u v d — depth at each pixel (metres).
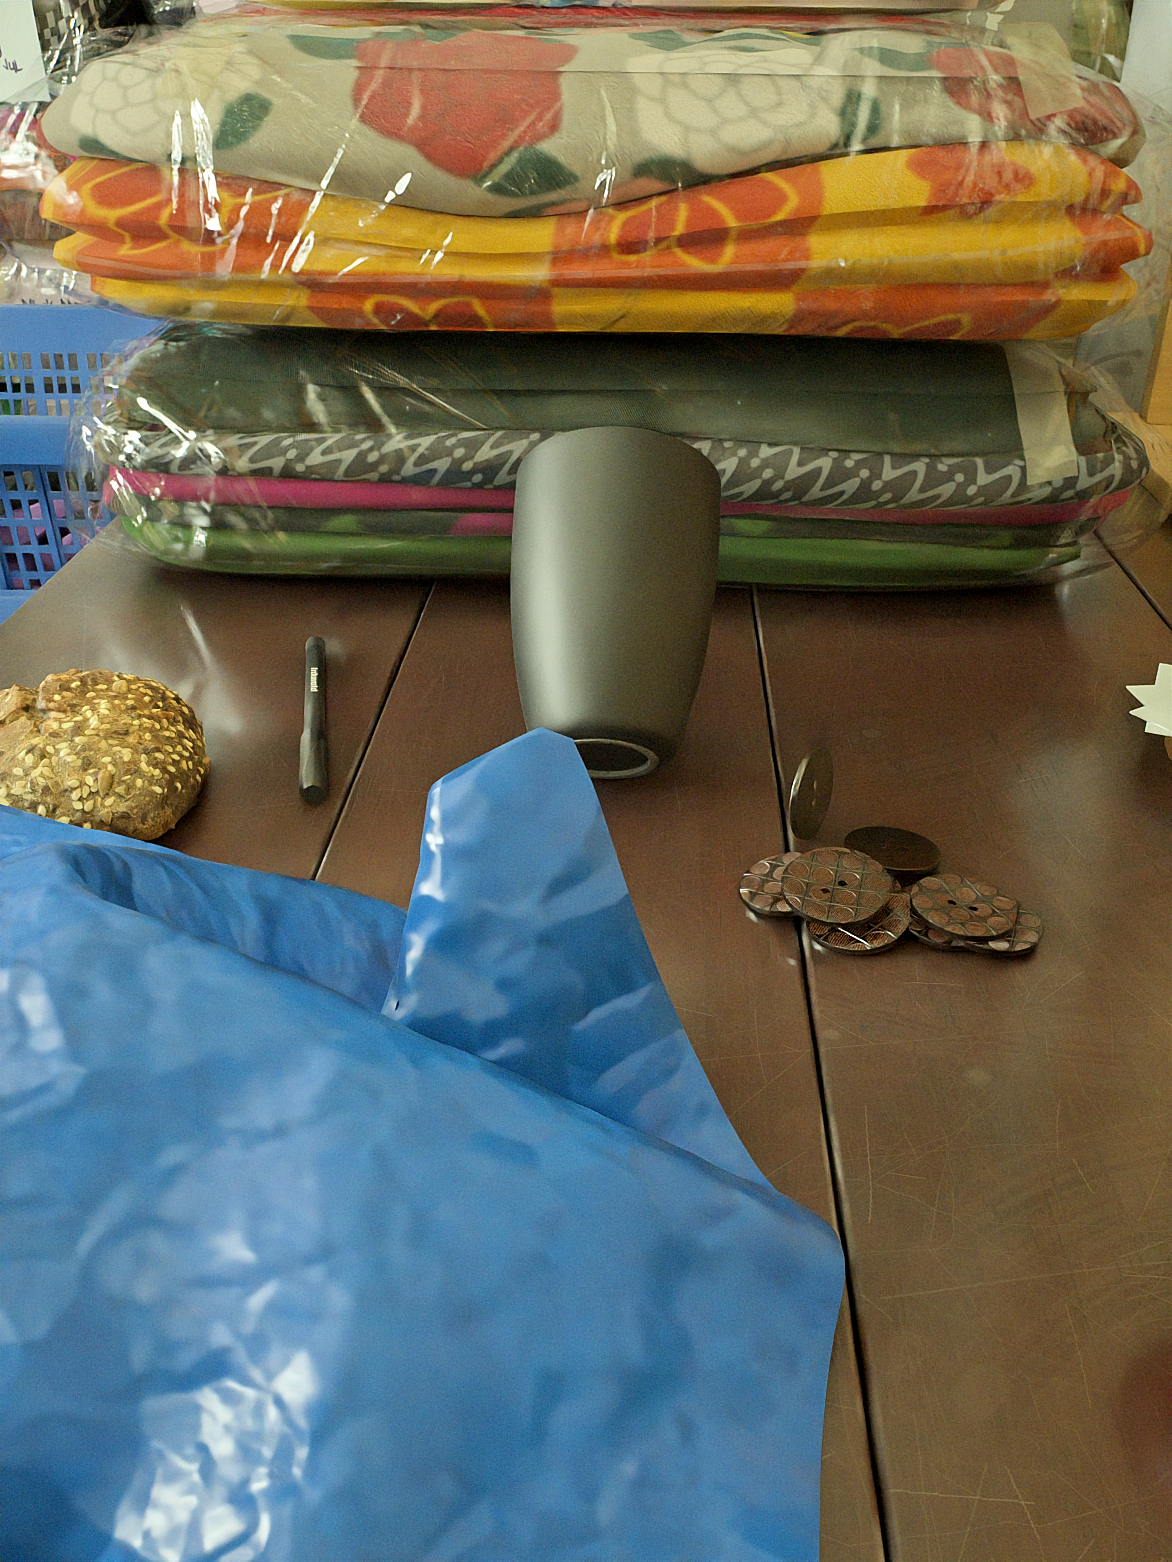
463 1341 0.266
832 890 0.464
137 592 0.724
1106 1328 0.326
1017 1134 0.382
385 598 0.720
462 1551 0.252
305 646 0.666
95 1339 0.260
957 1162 0.373
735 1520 0.278
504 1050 0.339
